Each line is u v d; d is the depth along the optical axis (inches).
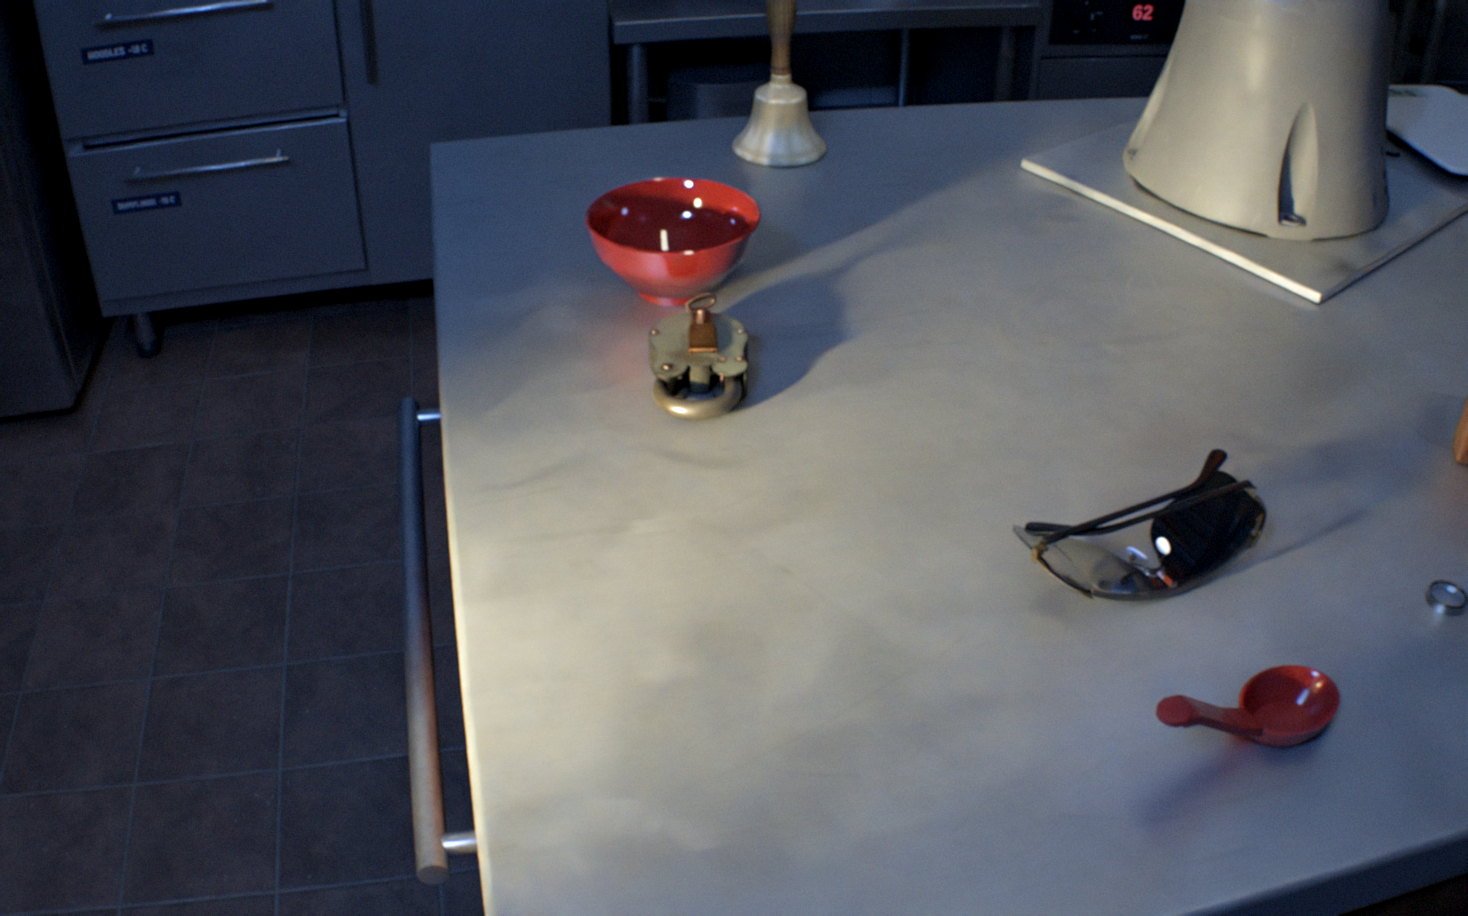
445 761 66.70
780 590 27.55
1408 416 33.29
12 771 64.13
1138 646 26.24
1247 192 40.74
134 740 66.61
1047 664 25.83
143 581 77.11
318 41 85.91
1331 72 38.97
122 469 86.36
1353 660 25.82
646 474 30.72
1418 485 30.78
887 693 25.18
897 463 31.23
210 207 90.48
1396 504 30.14
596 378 34.00
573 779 23.29
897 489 30.41
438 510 83.62
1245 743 24.04
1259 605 27.23
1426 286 39.44
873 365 34.73
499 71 90.22
